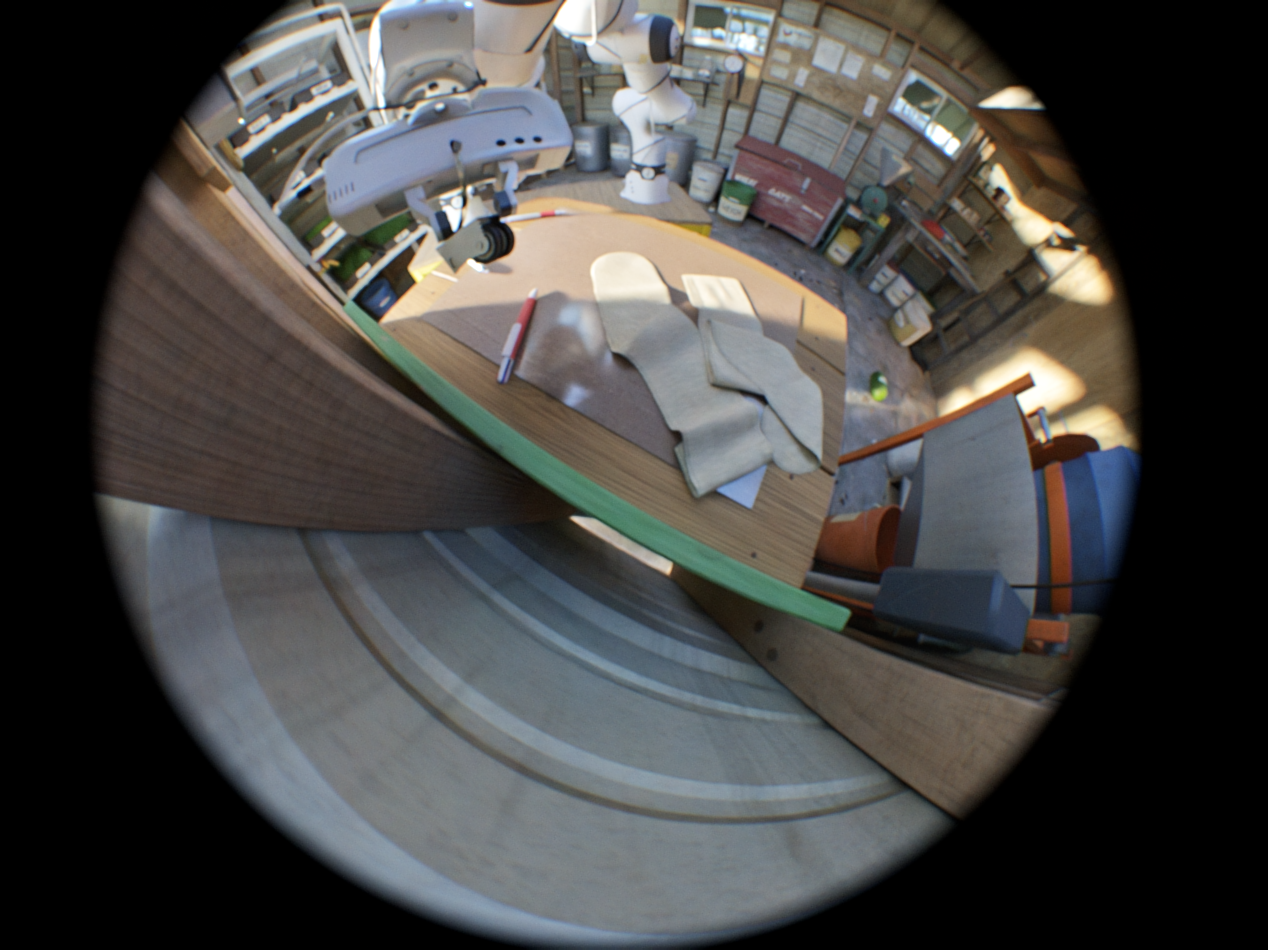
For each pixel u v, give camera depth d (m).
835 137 0.933
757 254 1.610
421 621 0.086
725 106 1.203
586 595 0.275
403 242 1.051
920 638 0.339
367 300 1.126
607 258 0.323
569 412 0.243
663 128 1.733
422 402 0.374
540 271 0.316
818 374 0.267
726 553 0.197
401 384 0.316
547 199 0.420
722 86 1.051
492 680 0.078
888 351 1.339
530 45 0.072
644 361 0.254
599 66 1.193
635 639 0.237
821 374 0.267
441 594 0.119
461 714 0.051
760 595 0.125
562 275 0.312
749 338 0.263
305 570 0.050
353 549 0.089
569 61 1.095
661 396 0.245
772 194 1.476
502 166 0.122
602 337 0.272
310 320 0.145
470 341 0.272
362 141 0.058
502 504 0.293
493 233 0.131
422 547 0.150
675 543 0.139
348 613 0.056
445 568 0.155
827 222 1.366
